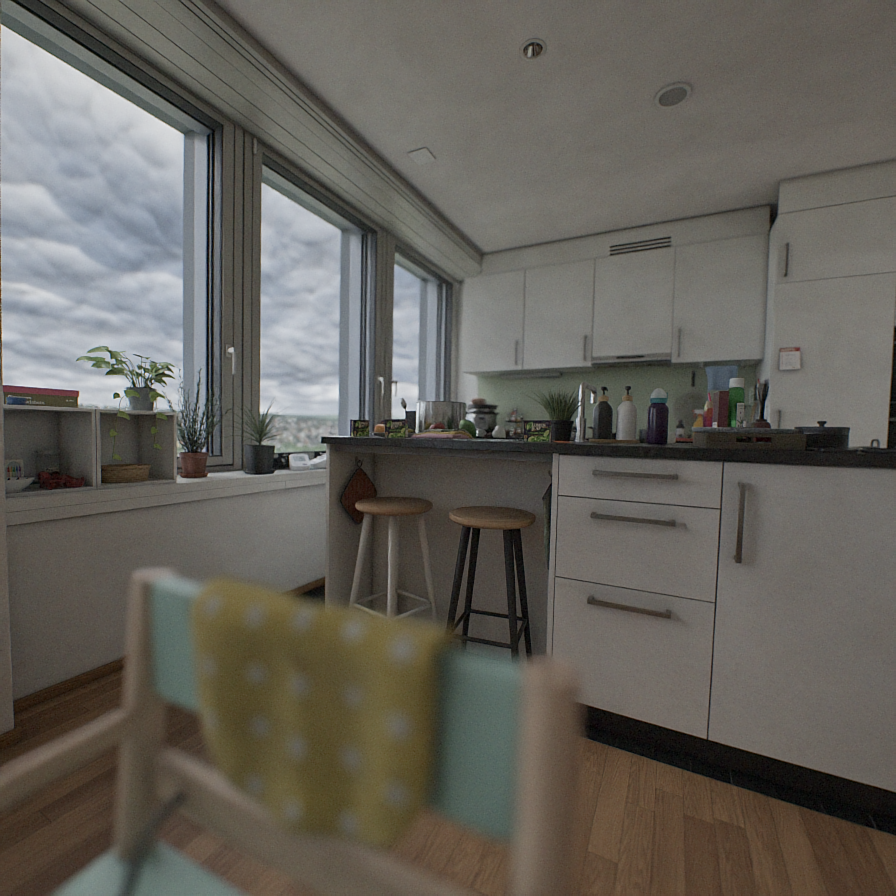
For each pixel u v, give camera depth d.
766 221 3.108
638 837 0.999
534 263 3.894
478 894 0.868
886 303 2.590
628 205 3.179
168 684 0.358
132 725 0.357
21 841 0.946
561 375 4.069
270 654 0.299
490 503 1.777
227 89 2.099
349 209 3.176
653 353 3.459
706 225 3.279
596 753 1.268
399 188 2.937
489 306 4.080
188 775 0.348
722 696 1.163
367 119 2.351
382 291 3.572
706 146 2.500
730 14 1.700
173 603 0.351
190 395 2.118
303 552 2.477
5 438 1.548
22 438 1.590
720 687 1.165
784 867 0.928
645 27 1.770
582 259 3.703
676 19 1.730
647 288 3.463
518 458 1.437
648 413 1.651
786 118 2.254
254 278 2.488
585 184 2.925
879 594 1.009
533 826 0.223
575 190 3.001
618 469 1.268
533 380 4.246
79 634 1.531
